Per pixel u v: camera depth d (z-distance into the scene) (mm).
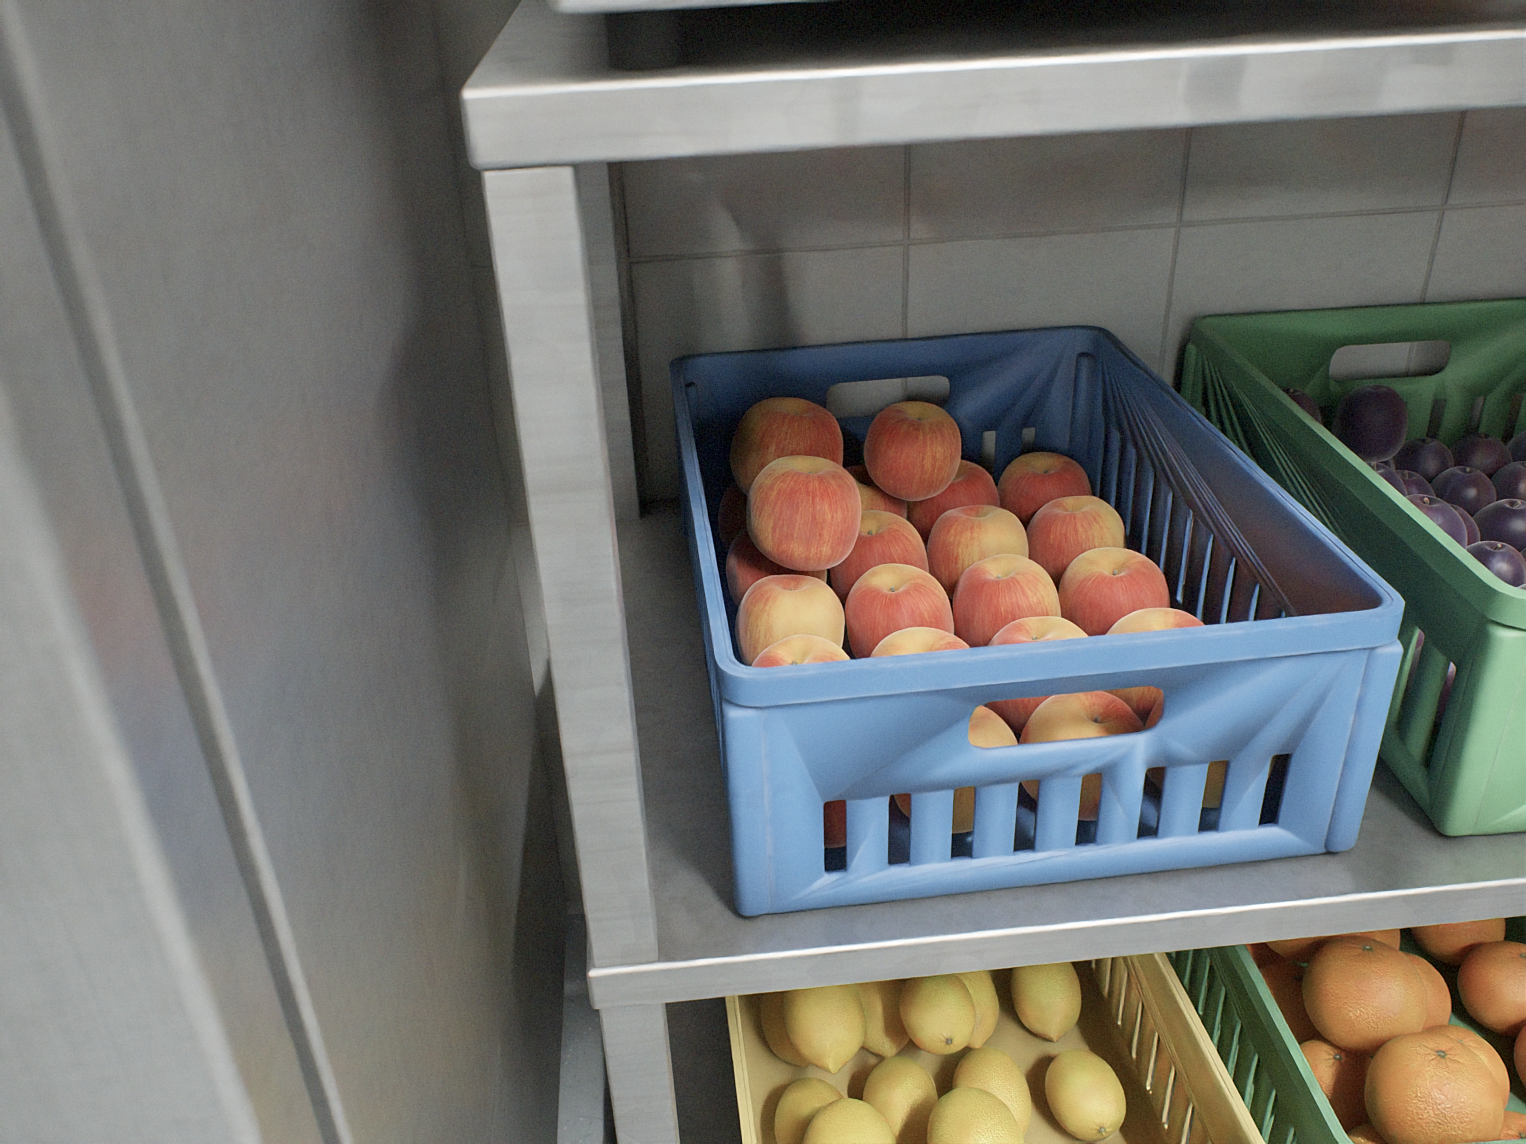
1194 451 761
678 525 975
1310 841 627
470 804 727
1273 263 972
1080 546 816
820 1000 916
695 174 900
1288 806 614
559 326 442
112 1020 322
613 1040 613
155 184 332
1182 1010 858
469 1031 669
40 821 291
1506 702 596
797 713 556
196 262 357
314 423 465
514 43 495
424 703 622
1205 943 614
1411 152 941
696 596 863
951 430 845
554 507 475
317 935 419
